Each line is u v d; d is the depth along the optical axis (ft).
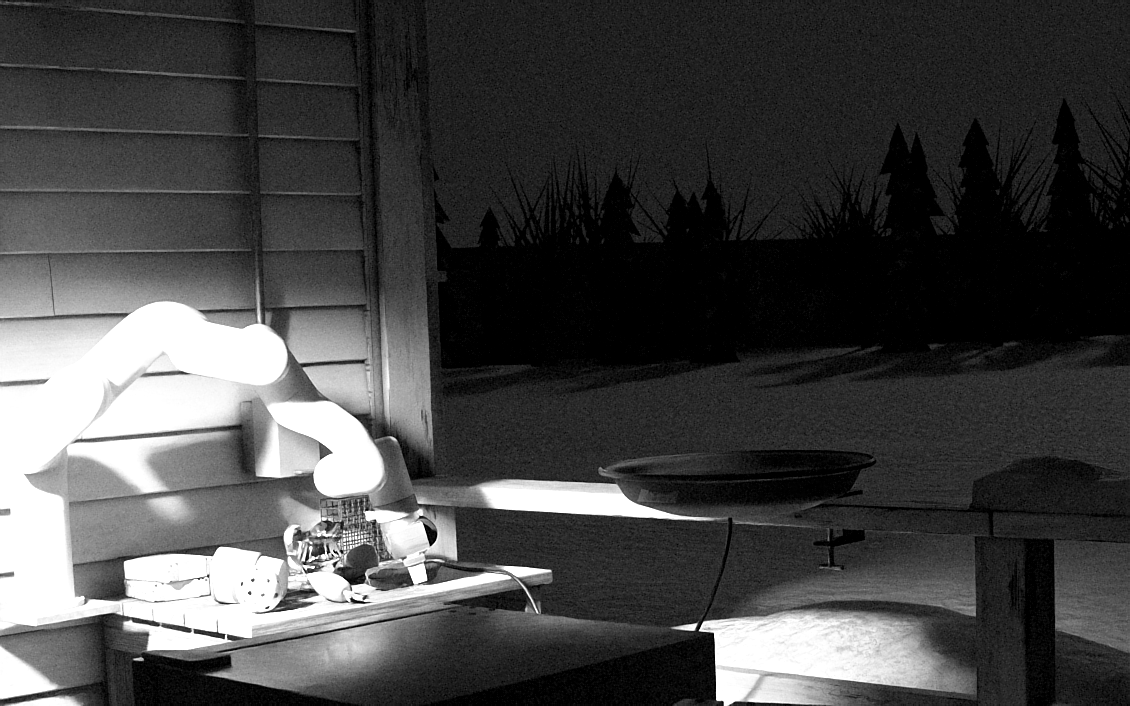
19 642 9.541
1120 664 9.745
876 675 10.349
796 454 9.160
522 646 6.486
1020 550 8.246
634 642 6.466
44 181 9.670
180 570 9.625
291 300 10.901
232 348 9.094
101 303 9.930
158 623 9.475
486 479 11.181
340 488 9.645
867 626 10.815
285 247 10.868
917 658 10.288
